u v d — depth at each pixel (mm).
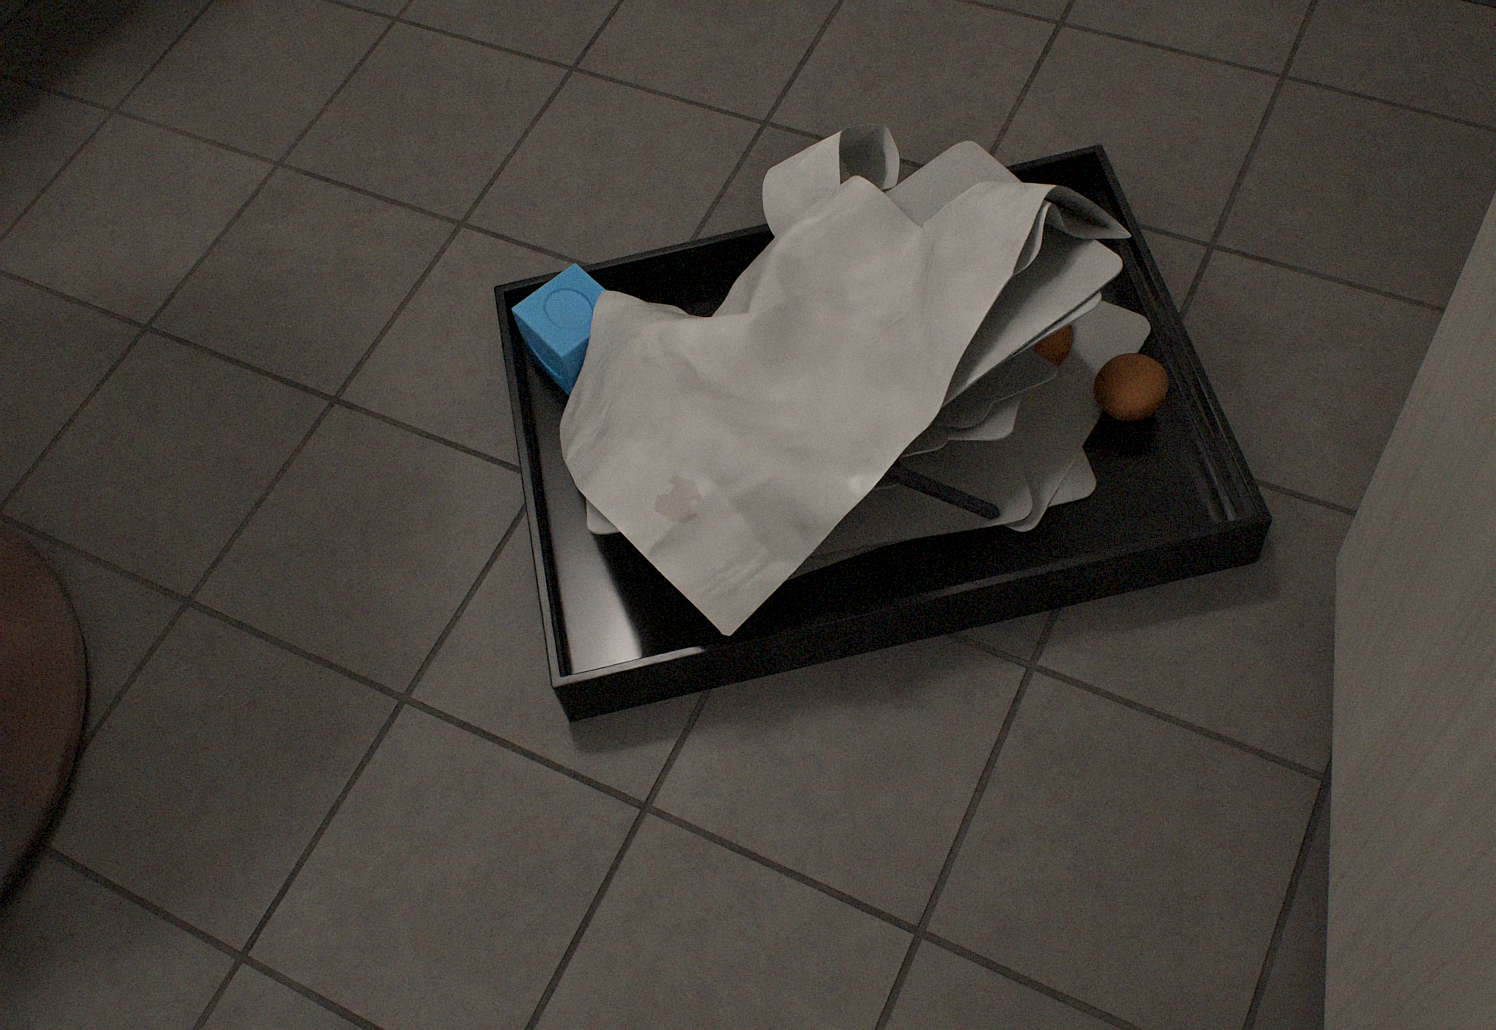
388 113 1407
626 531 990
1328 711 1005
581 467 1052
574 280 1180
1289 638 1035
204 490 1206
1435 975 669
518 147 1365
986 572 1076
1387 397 1124
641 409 1030
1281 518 1083
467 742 1066
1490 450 692
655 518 991
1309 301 1177
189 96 1451
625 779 1037
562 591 1108
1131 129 1290
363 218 1341
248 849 1043
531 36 1439
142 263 1343
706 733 1048
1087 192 1245
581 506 1145
